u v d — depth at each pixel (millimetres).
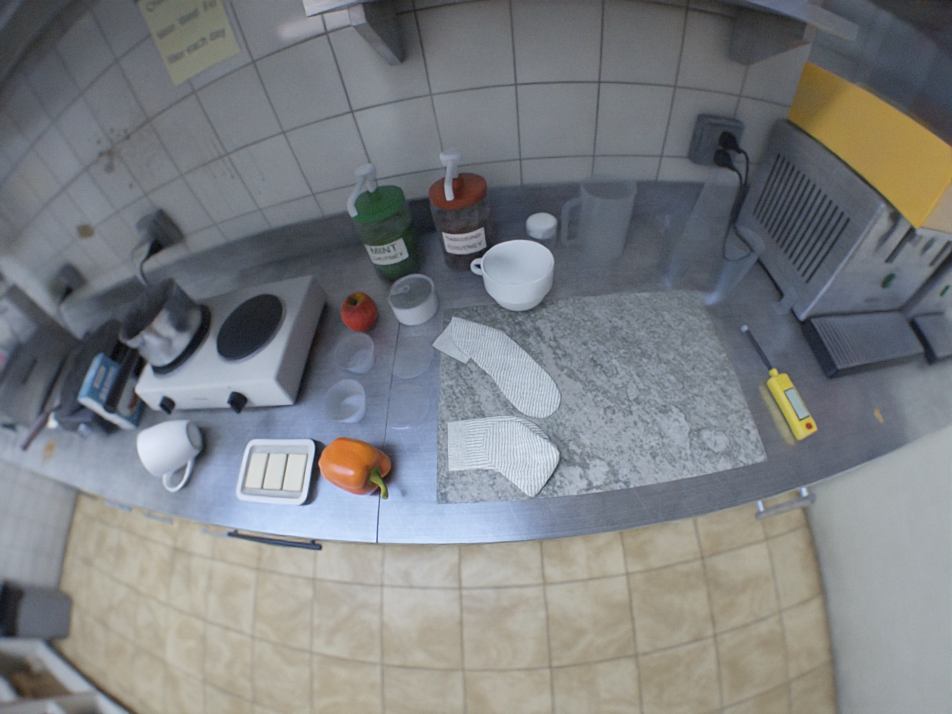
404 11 374
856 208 336
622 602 995
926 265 360
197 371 488
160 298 517
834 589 799
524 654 927
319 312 612
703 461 414
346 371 551
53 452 482
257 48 369
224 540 1176
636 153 604
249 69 395
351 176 615
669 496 397
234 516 415
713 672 790
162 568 1067
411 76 467
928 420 369
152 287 493
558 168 636
